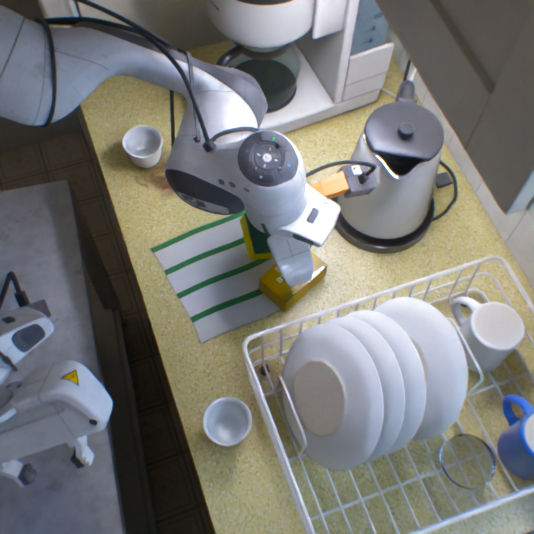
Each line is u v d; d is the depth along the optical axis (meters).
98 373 1.275
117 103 1.331
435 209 1.236
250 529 0.986
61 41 0.770
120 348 1.920
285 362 1.025
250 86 0.877
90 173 2.351
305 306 1.144
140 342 2.076
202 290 1.153
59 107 0.779
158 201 1.232
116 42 0.812
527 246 1.144
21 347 0.710
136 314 2.118
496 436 1.053
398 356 0.917
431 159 1.025
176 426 1.964
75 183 2.331
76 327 1.316
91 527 1.156
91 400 0.718
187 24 1.386
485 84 0.543
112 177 1.254
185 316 1.132
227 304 1.142
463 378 0.910
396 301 0.994
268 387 1.080
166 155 1.278
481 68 0.550
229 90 0.869
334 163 0.975
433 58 0.604
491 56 0.536
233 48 1.161
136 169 1.263
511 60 0.500
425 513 1.001
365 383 0.897
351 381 0.909
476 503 0.985
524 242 1.148
